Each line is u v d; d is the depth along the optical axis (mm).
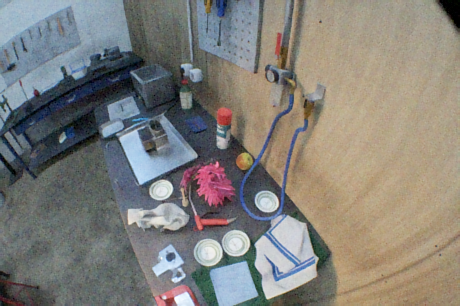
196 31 792
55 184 2086
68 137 2248
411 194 285
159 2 898
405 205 310
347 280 606
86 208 1877
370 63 254
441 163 177
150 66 1205
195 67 1010
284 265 636
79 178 2107
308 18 317
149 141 931
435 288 202
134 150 990
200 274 653
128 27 1845
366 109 333
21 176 2215
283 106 607
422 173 239
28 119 1575
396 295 362
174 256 695
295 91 524
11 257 1541
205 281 641
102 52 2000
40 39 1314
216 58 794
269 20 428
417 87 171
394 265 372
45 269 1504
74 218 1816
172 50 1149
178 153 959
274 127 680
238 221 758
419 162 240
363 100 329
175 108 1188
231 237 715
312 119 521
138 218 746
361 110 349
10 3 577
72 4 1204
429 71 119
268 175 871
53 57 1639
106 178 2077
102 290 1432
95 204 1899
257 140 850
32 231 1734
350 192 493
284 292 598
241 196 802
